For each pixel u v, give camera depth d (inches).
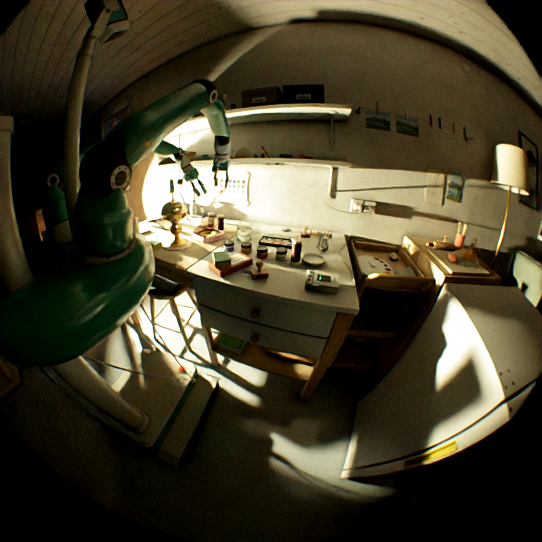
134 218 33.14
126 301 9.46
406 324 22.49
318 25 26.59
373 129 32.09
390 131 28.49
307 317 20.00
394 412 10.51
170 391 21.24
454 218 28.24
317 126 36.74
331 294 19.76
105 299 7.83
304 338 21.12
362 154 34.84
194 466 10.77
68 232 12.97
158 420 15.01
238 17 26.83
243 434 19.22
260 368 29.59
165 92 47.95
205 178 51.13
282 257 27.97
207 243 34.45
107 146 8.55
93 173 7.95
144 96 51.64
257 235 39.26
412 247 30.04
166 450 10.83
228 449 15.67
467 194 24.93
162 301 57.04
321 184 40.33
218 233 37.91
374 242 38.93
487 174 19.88
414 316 23.06
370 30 22.03
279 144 41.16
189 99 13.22
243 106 33.83
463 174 24.36
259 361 31.29
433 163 27.96
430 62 18.47
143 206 65.62
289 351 22.81
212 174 49.80
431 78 20.50
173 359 28.38
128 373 23.67
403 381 13.04
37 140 57.71
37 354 2.84
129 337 38.65
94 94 47.80
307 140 38.56
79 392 6.85
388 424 9.75
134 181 64.35
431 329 12.60
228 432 19.43
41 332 3.54
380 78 26.99
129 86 53.35
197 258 28.35
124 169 9.70
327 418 21.29
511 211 16.06
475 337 5.30
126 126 9.24
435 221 31.03
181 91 12.72
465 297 9.50
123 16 7.13
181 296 61.16
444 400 4.68
